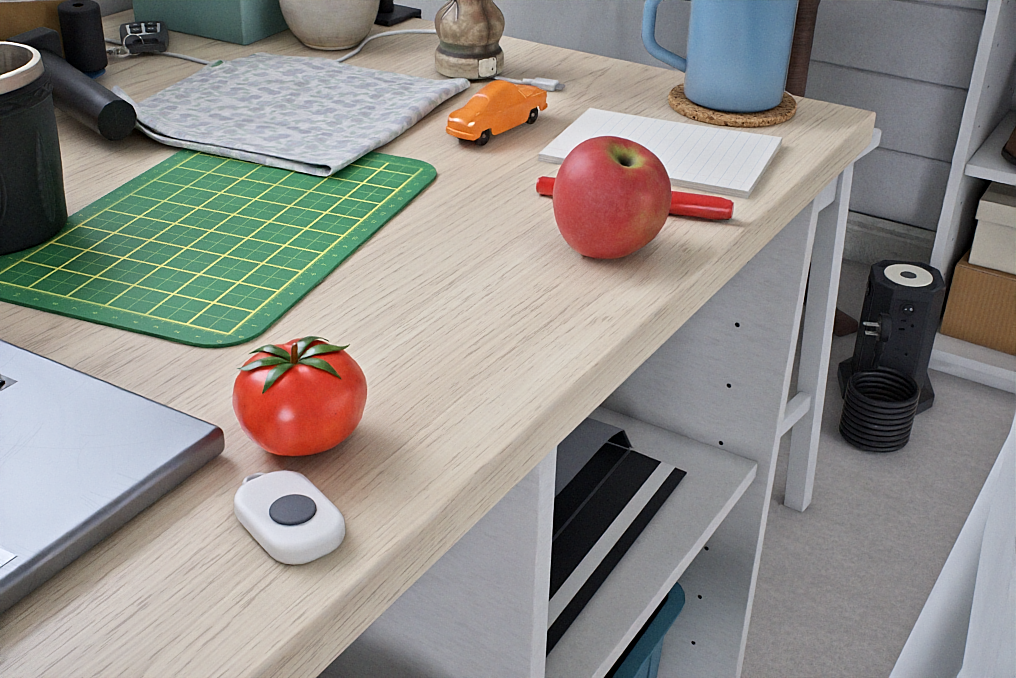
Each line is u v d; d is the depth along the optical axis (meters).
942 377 2.003
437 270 0.689
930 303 1.817
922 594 1.544
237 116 0.885
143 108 0.893
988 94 1.837
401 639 0.790
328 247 0.706
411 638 0.783
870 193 2.313
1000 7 1.713
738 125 0.901
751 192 0.796
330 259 0.692
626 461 1.098
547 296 0.664
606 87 0.975
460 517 0.519
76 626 0.438
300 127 0.867
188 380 0.582
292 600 0.452
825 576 1.569
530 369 0.598
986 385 1.984
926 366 1.894
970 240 2.115
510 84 0.867
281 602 0.451
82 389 0.545
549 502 0.678
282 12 1.038
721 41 0.885
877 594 1.542
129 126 0.833
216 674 0.419
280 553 0.465
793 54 1.758
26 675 0.417
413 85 0.958
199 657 0.426
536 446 0.566
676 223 0.751
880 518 1.676
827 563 1.592
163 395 0.570
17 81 0.653
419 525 0.492
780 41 0.887
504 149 0.853
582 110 0.927
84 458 0.500
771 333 1.044
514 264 0.697
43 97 0.673
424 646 0.779
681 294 0.677
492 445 0.541
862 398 1.773
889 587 1.554
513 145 0.860
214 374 0.587
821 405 1.610
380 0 1.121
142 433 0.516
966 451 1.820
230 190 0.774
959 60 2.120
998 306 1.952
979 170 1.835
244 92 0.932
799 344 2.087
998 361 1.955
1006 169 1.825
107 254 0.691
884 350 1.866
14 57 0.704
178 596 0.452
